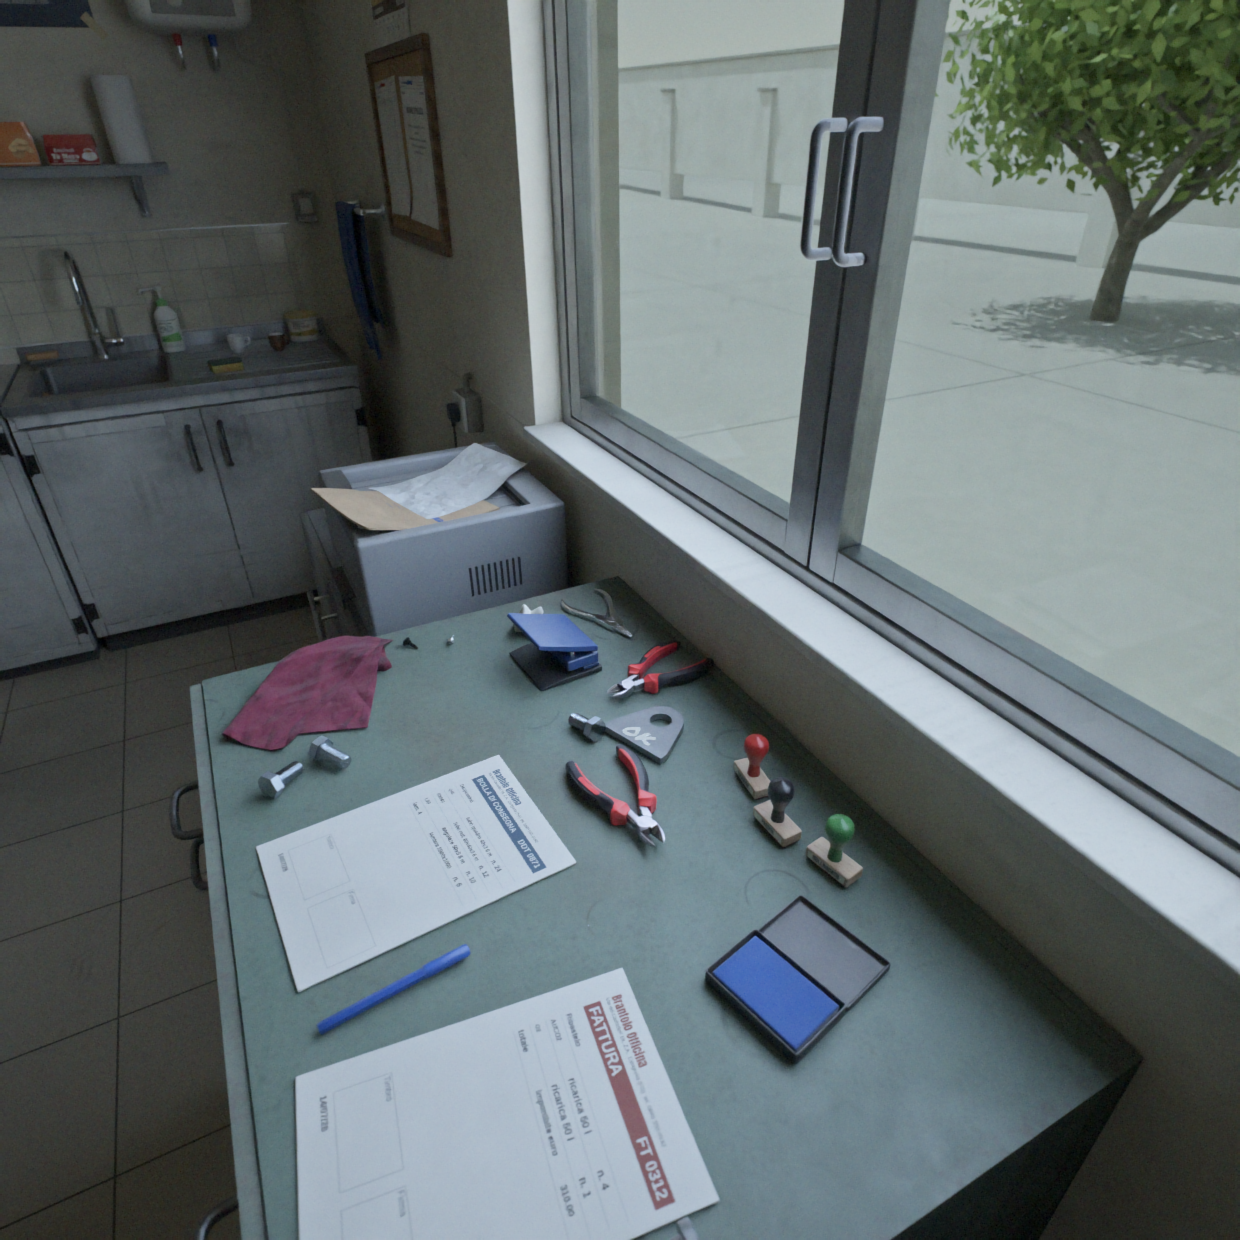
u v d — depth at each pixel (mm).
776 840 909
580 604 1369
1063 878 731
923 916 823
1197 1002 642
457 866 879
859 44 779
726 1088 677
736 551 1150
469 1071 688
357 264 2420
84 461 2457
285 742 1060
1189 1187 692
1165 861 659
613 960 783
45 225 2602
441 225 1830
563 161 1390
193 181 2725
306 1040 715
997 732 802
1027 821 713
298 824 940
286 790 989
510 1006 738
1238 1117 635
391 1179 617
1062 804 716
